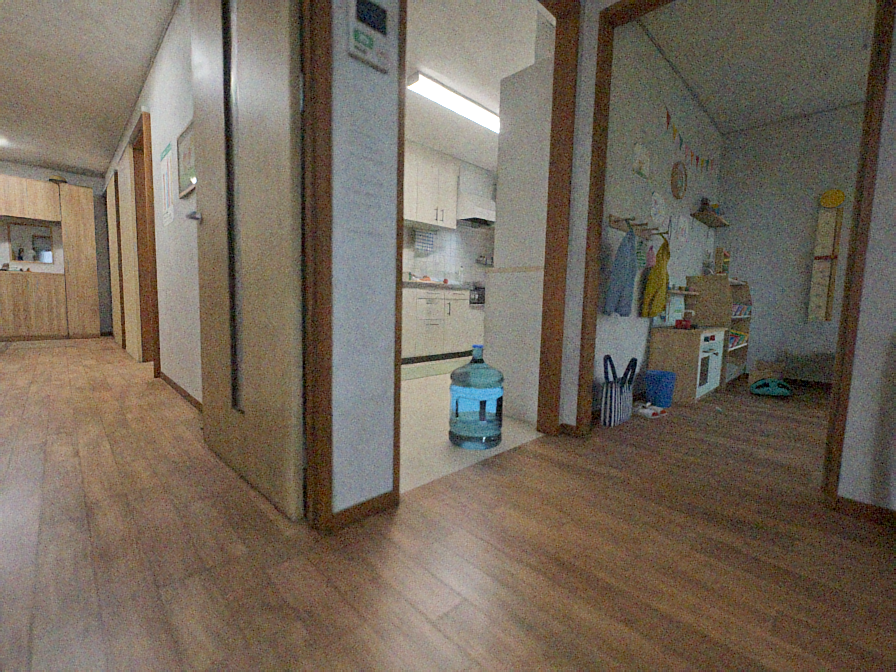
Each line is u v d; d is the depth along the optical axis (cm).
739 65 281.8
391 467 133.7
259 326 133.7
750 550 116.0
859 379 133.9
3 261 539.9
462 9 234.2
